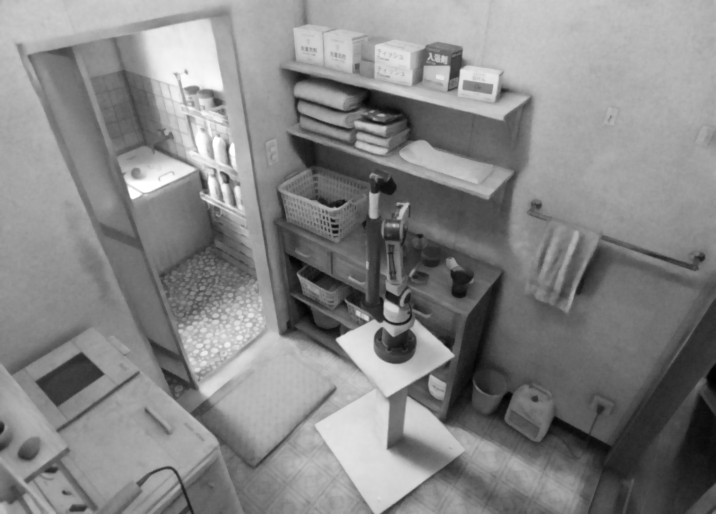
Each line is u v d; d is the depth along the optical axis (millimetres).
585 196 1619
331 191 2386
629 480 2046
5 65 1216
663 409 1753
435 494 2009
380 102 1972
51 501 1105
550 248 1706
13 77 1239
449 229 2082
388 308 1639
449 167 1714
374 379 1688
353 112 1879
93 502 1181
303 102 1975
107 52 3048
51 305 1560
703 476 2056
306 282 2486
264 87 1962
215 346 2708
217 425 2275
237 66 1811
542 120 1582
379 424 2117
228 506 1481
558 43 1432
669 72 1293
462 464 2117
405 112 1918
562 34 1413
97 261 1638
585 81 1438
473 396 2317
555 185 1668
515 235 1880
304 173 2331
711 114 1280
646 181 1470
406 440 2203
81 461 1266
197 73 2662
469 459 2136
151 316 2208
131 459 1270
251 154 2046
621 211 1566
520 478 2061
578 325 1902
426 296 1888
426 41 1703
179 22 1554
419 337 1850
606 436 2104
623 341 1807
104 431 1339
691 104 1297
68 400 1421
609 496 1991
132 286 2124
